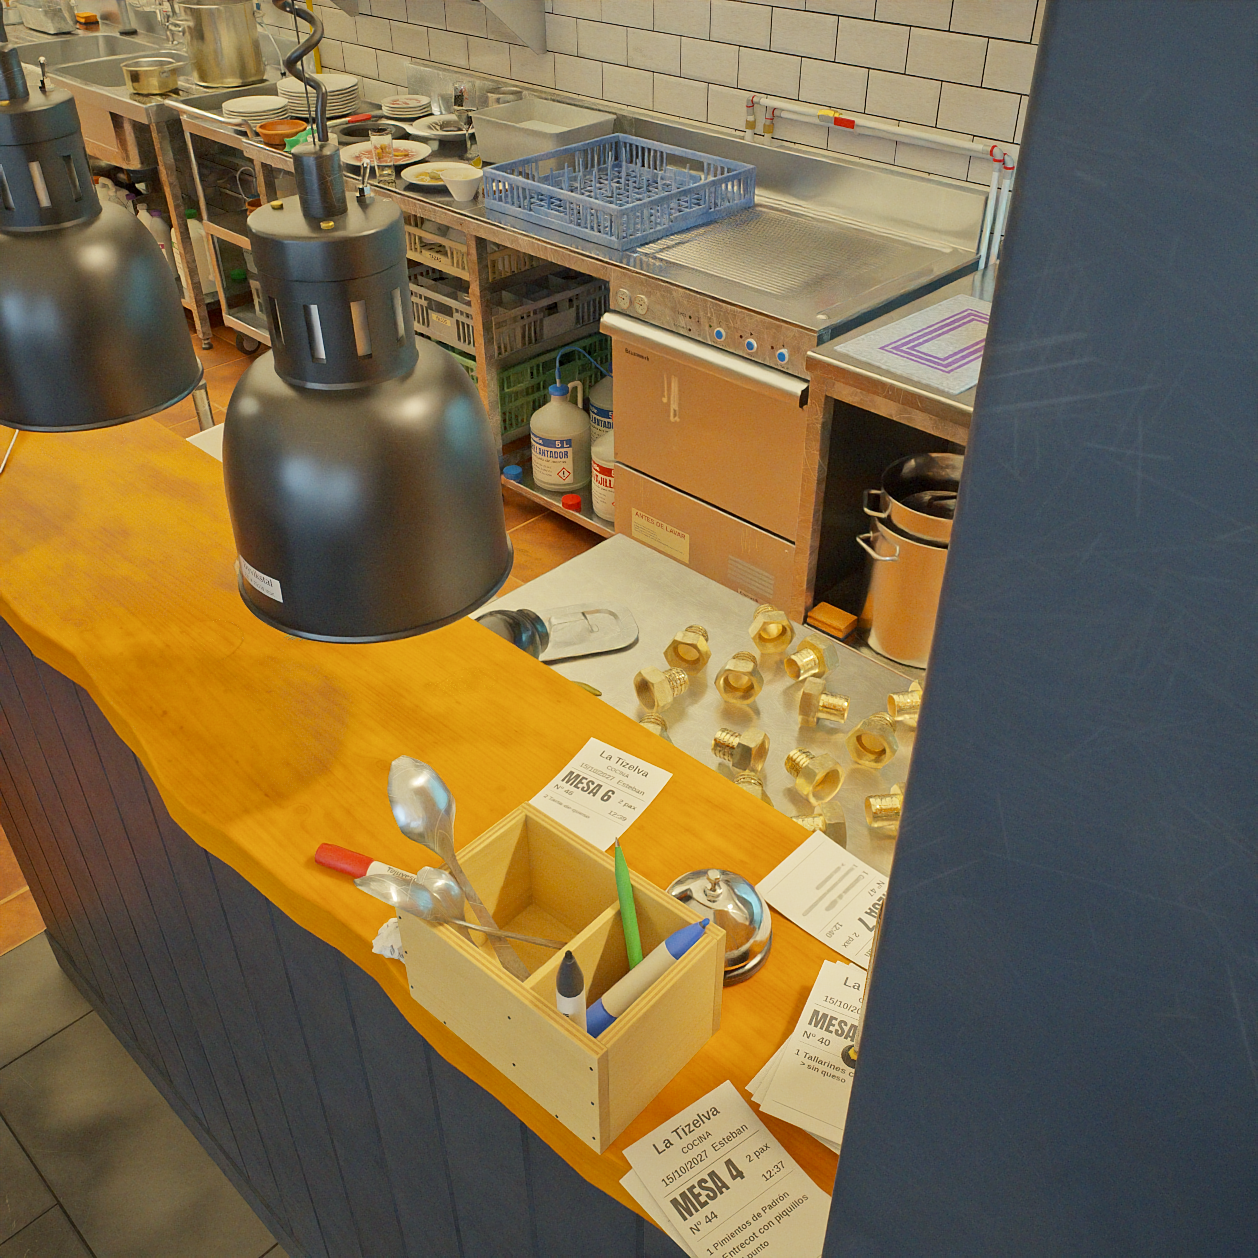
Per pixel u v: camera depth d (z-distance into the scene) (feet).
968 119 9.003
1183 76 0.552
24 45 16.154
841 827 3.928
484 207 10.181
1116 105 0.578
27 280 3.322
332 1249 5.085
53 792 5.095
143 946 5.157
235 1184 6.072
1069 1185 0.950
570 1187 2.727
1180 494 0.640
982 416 0.705
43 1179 6.184
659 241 9.431
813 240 9.462
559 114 11.447
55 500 4.334
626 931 2.419
